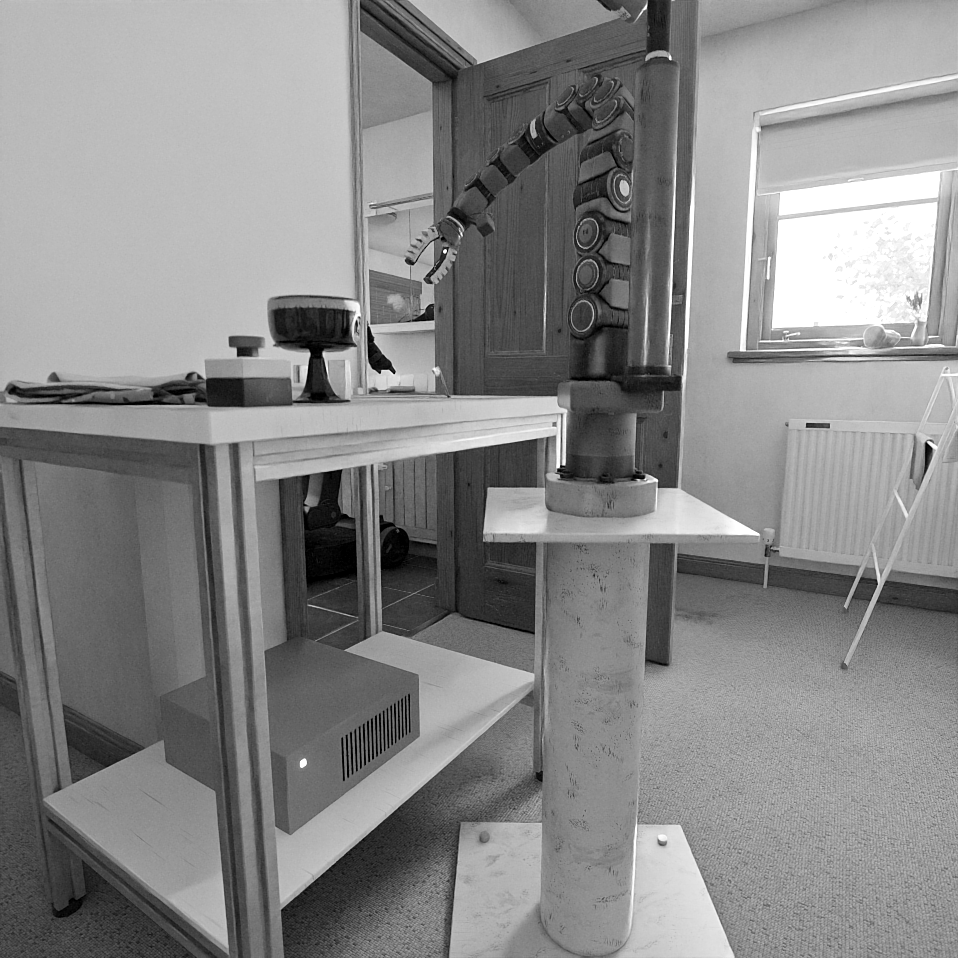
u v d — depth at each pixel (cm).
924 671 192.3
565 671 89.6
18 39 91.4
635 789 93.6
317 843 89.0
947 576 235.7
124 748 138.8
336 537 296.5
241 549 64.9
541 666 135.9
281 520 158.7
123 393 75.0
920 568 239.9
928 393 238.2
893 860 115.1
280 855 86.6
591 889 92.8
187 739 102.8
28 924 100.9
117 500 129.0
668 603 193.7
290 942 98.5
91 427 71.5
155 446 66.3
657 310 75.0
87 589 140.7
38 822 100.6
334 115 145.2
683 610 246.4
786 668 195.2
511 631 225.7
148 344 112.6
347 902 106.4
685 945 96.5
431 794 135.3
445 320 229.0
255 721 67.6
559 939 96.3
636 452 194.5
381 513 330.9
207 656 66.0
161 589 131.8
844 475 249.4
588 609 86.4
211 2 116.9
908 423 235.9
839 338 267.2
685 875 110.6
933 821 125.4
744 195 262.2
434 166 224.8
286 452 68.3
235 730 65.3
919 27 224.5
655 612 196.4
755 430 272.2
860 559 250.2
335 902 106.4
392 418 81.3
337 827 92.3
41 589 95.8
